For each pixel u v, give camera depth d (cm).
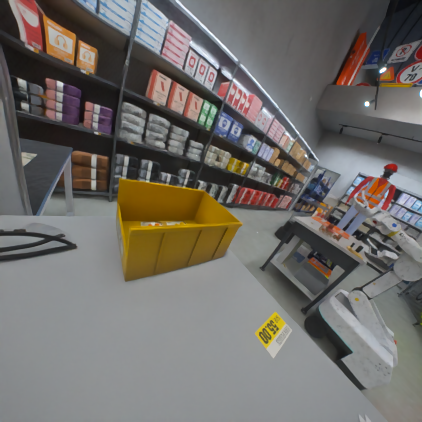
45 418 7.4
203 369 13.3
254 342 17.7
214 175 305.7
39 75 107.1
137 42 107.2
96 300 15.2
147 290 18.9
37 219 20.5
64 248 18.2
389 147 345.2
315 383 14.7
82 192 148.4
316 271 145.0
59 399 8.0
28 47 77.0
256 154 278.8
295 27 212.4
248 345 17.1
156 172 190.8
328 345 104.6
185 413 9.8
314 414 11.9
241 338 17.6
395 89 245.9
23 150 58.3
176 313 17.7
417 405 81.1
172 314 17.4
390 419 69.2
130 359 11.9
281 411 11.6
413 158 306.9
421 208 275.2
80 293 15.0
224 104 191.0
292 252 160.5
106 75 135.7
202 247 24.7
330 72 327.3
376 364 69.6
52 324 11.4
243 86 217.9
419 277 69.5
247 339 17.8
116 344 12.5
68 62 91.8
